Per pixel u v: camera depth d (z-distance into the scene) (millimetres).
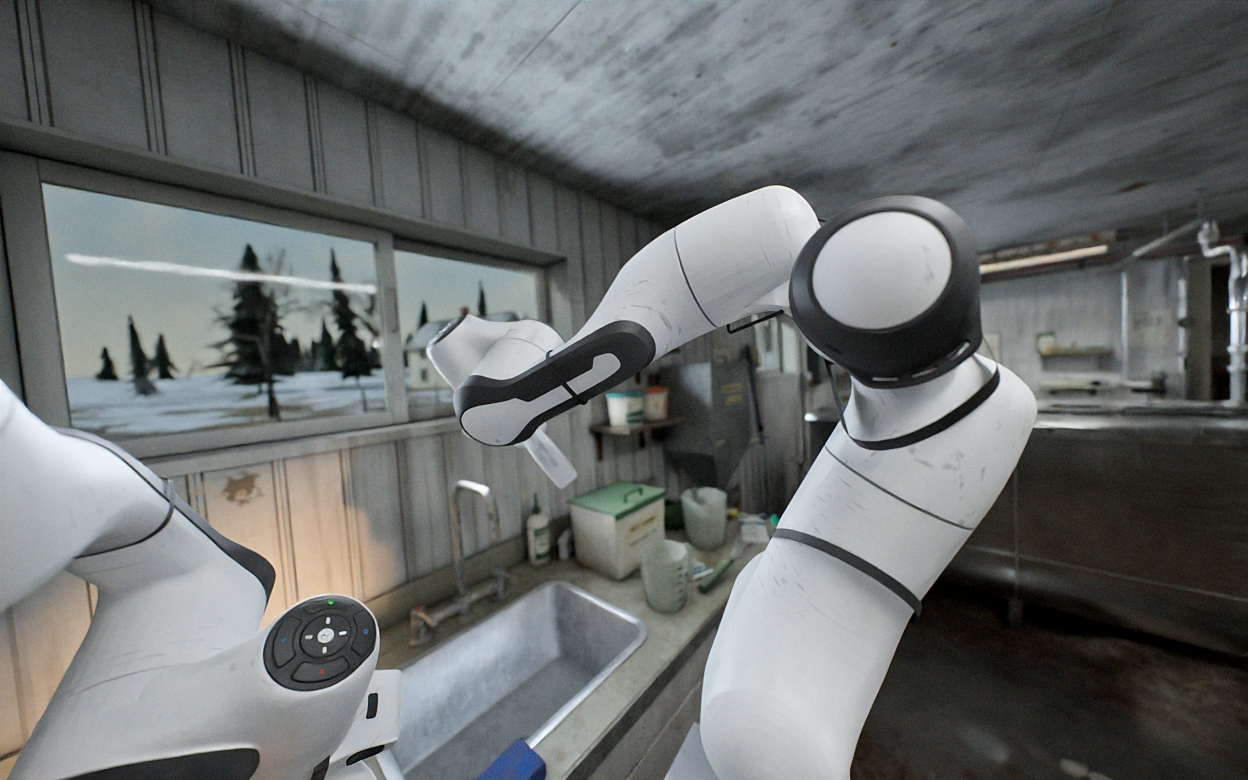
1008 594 1854
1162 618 1519
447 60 855
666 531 1405
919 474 250
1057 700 1582
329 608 295
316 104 879
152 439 756
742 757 244
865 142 1291
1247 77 1082
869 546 265
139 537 245
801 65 933
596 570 1148
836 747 239
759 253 308
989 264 2867
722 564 1085
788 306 322
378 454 961
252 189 822
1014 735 1451
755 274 316
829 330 238
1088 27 877
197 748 236
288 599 823
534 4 739
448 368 490
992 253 2905
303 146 862
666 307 347
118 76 671
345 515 906
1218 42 946
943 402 247
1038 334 3478
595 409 1541
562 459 561
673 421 1581
